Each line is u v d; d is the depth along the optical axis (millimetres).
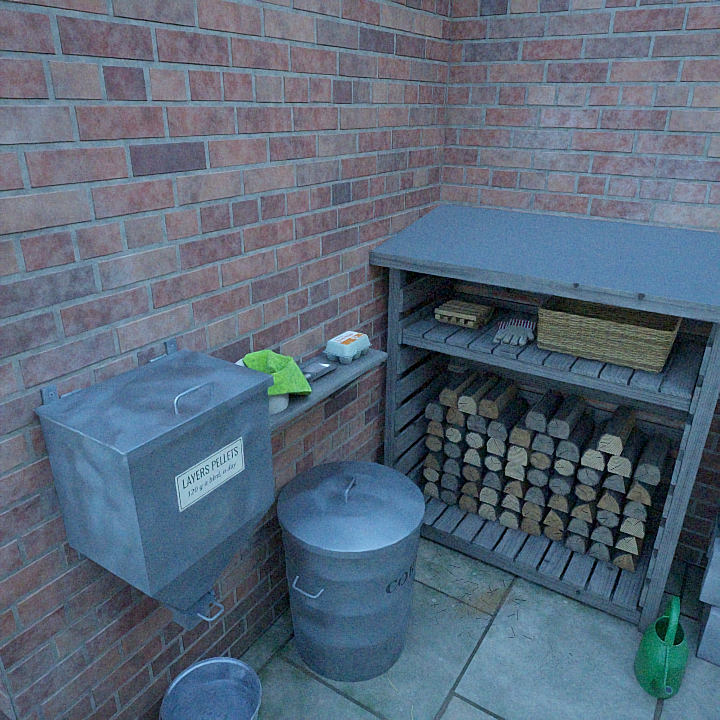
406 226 2460
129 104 1295
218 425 1319
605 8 2100
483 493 2662
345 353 2014
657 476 2214
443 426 2682
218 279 1632
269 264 1796
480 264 2068
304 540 1811
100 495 1234
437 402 2653
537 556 2477
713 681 2068
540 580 2438
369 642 1970
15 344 1200
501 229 2341
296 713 1944
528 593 2431
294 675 2072
